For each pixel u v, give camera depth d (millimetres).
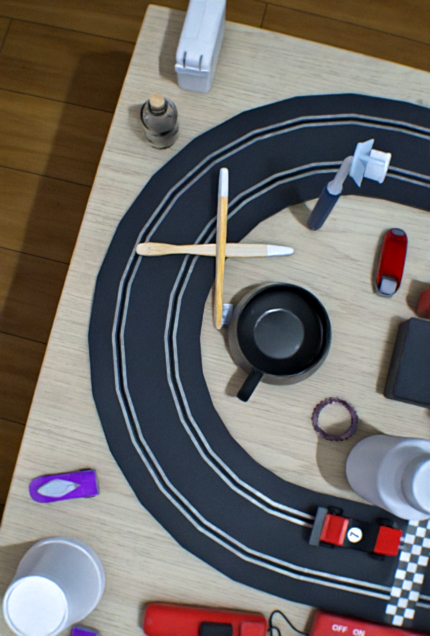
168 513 814
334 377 838
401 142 859
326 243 854
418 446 666
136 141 867
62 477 809
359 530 784
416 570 806
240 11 1466
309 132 860
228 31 883
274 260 852
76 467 827
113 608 810
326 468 827
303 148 858
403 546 809
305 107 864
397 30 1463
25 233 1417
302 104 864
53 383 837
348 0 1470
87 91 1448
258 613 797
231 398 835
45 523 820
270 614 809
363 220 857
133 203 851
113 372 830
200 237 846
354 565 807
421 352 791
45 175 1429
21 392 1384
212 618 781
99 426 832
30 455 828
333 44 1459
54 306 1402
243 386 785
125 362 832
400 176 855
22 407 1381
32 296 1404
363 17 1465
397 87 875
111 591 812
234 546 816
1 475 1368
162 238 847
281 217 857
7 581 813
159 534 819
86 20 1465
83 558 779
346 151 858
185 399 827
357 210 858
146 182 862
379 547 794
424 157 857
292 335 834
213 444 822
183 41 788
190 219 849
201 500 815
